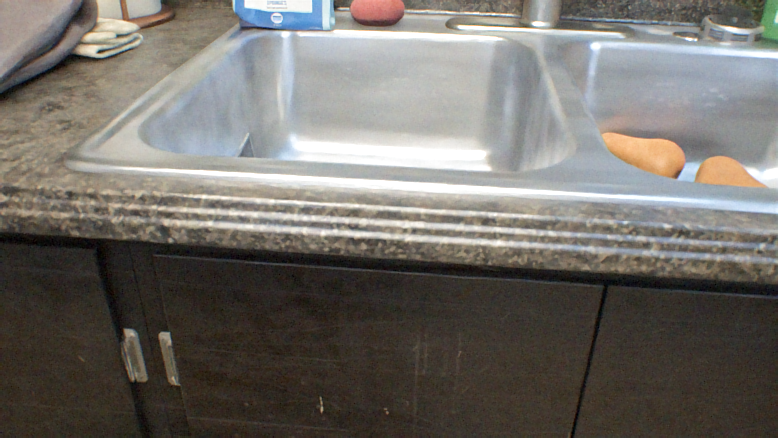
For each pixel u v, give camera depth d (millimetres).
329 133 927
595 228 429
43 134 542
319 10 838
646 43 831
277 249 453
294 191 456
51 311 538
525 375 520
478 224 436
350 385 545
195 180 470
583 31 852
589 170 488
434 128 909
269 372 547
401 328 509
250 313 516
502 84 862
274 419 575
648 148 819
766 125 860
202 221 451
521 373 519
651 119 873
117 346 551
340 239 443
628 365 505
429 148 918
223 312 519
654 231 425
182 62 730
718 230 421
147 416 606
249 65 822
